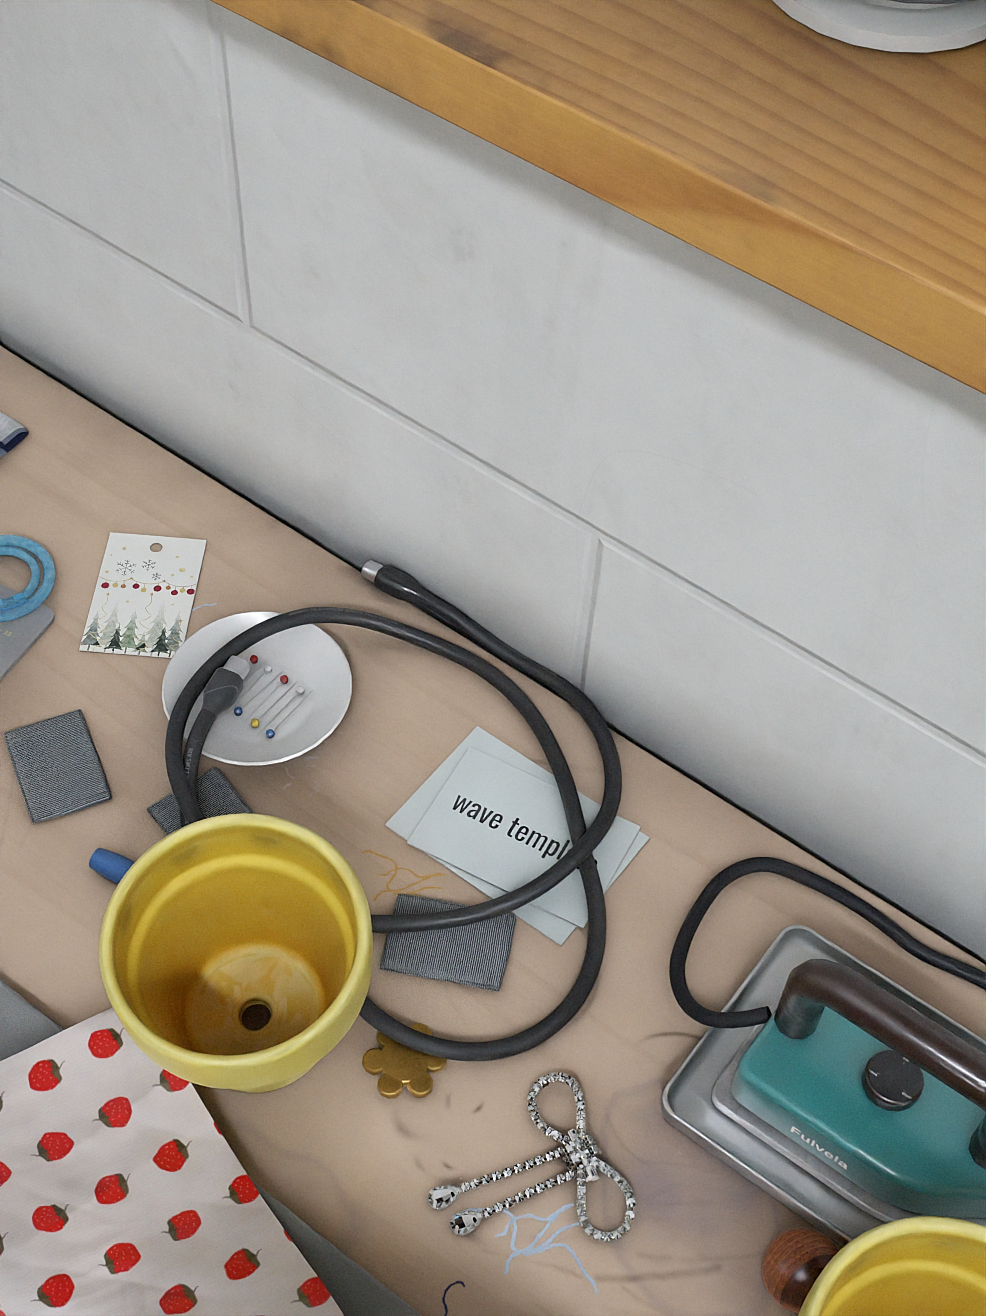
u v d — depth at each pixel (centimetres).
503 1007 77.8
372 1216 72.3
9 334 101.6
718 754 84.2
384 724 86.4
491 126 39.6
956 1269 64.7
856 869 83.3
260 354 86.4
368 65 40.8
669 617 79.5
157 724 86.0
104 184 85.2
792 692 77.4
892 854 80.7
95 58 79.0
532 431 76.9
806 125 37.7
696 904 80.1
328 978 75.4
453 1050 75.4
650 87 38.2
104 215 87.0
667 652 81.4
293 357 84.8
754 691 79.1
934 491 64.3
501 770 84.7
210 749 83.5
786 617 74.3
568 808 82.7
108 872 80.1
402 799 83.9
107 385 98.2
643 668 83.4
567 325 70.9
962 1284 64.8
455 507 84.5
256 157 76.4
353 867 81.7
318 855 70.6
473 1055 75.5
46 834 82.2
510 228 69.3
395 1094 75.0
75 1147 71.5
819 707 76.9
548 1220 72.4
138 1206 70.3
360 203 74.1
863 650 72.6
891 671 72.4
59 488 94.6
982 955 81.5
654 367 69.3
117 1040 73.8
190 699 83.9
